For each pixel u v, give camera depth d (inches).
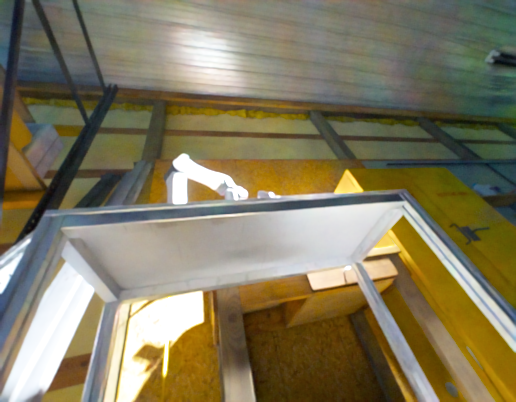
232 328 32.76
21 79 111.96
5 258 39.02
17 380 24.18
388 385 48.23
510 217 104.68
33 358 26.13
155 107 119.64
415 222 26.98
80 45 112.78
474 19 156.47
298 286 38.94
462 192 74.57
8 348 13.08
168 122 122.05
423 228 26.31
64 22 106.65
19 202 55.96
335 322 58.51
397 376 52.47
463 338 41.69
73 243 20.18
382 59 156.08
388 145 148.34
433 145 160.59
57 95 115.54
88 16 107.69
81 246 21.43
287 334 54.62
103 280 25.39
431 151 153.21
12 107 47.27
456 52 166.60
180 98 128.51
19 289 15.08
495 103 206.00
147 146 95.88
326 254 37.30
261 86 145.86
